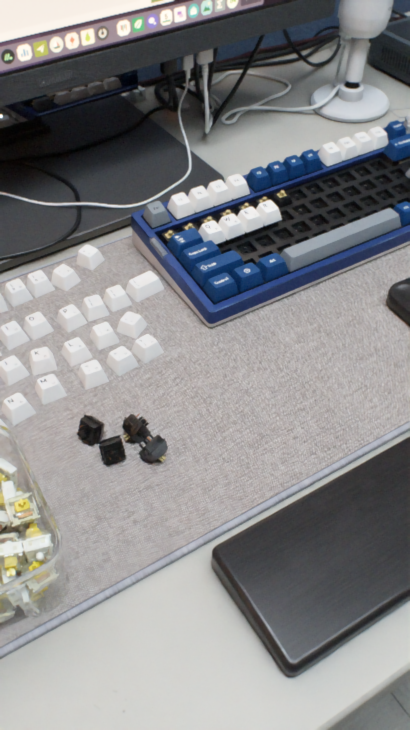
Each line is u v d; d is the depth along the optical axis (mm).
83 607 388
